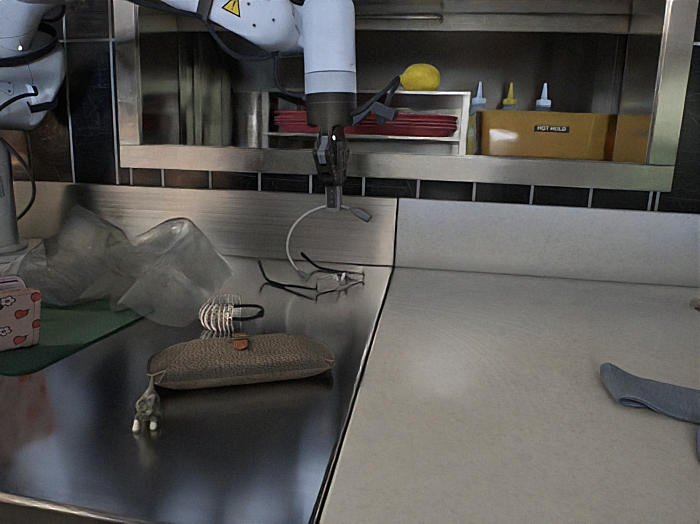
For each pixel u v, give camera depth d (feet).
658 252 2.799
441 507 0.967
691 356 1.778
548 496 1.006
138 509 0.927
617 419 1.321
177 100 3.620
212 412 1.290
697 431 1.225
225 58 5.006
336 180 2.361
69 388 1.381
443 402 1.390
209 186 3.223
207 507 0.942
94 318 1.930
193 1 2.114
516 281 2.808
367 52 4.781
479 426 1.269
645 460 1.137
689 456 1.155
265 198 3.100
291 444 1.162
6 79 2.680
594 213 2.812
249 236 3.169
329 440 1.185
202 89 4.629
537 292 2.589
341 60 2.228
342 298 2.357
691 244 2.761
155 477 1.022
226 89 5.070
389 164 2.970
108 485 0.989
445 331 1.960
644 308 2.364
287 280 2.649
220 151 3.117
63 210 3.343
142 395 1.246
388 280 2.738
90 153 3.304
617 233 2.814
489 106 4.708
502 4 3.008
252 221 3.145
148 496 0.964
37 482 0.985
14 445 1.104
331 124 2.282
